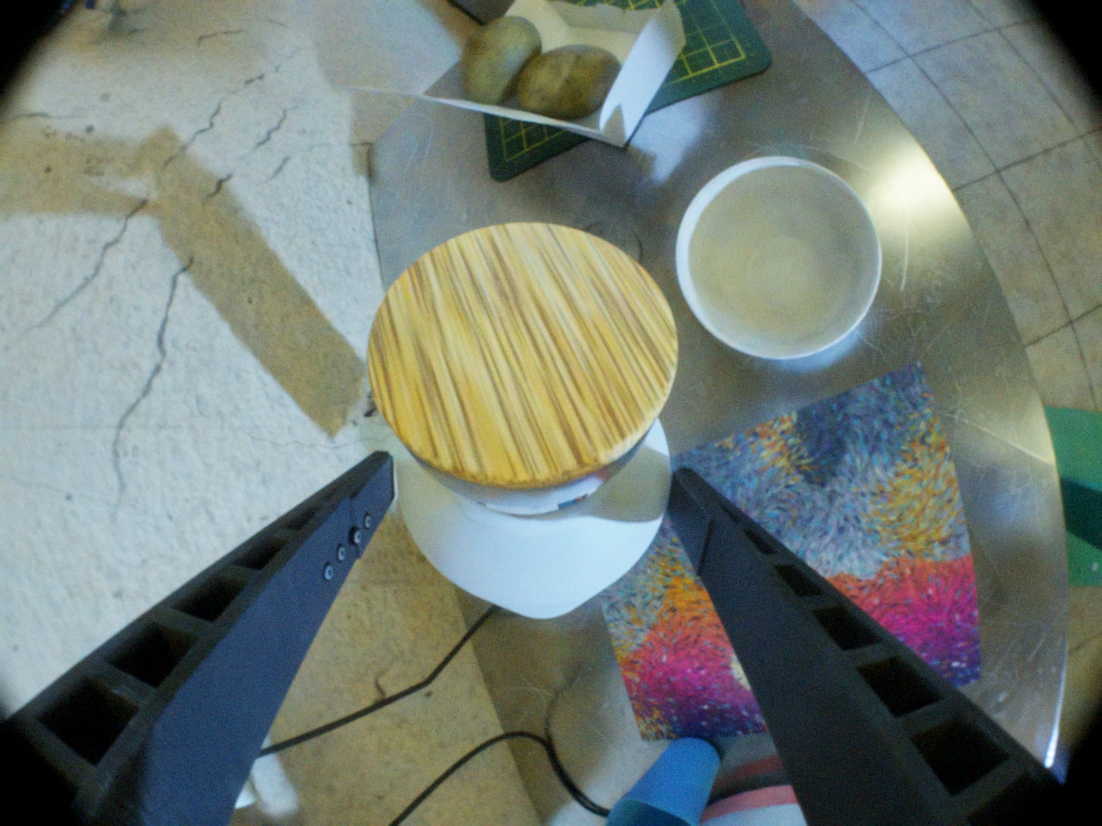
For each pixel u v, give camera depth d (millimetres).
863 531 258
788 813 219
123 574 222
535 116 335
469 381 64
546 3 362
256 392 372
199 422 317
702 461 326
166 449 285
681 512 104
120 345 269
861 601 254
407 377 64
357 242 538
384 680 365
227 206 390
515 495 63
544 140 408
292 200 468
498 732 433
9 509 154
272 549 65
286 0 537
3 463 157
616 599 362
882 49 770
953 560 218
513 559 97
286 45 517
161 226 319
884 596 245
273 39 495
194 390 321
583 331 68
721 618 77
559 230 77
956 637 208
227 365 354
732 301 301
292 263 447
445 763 367
